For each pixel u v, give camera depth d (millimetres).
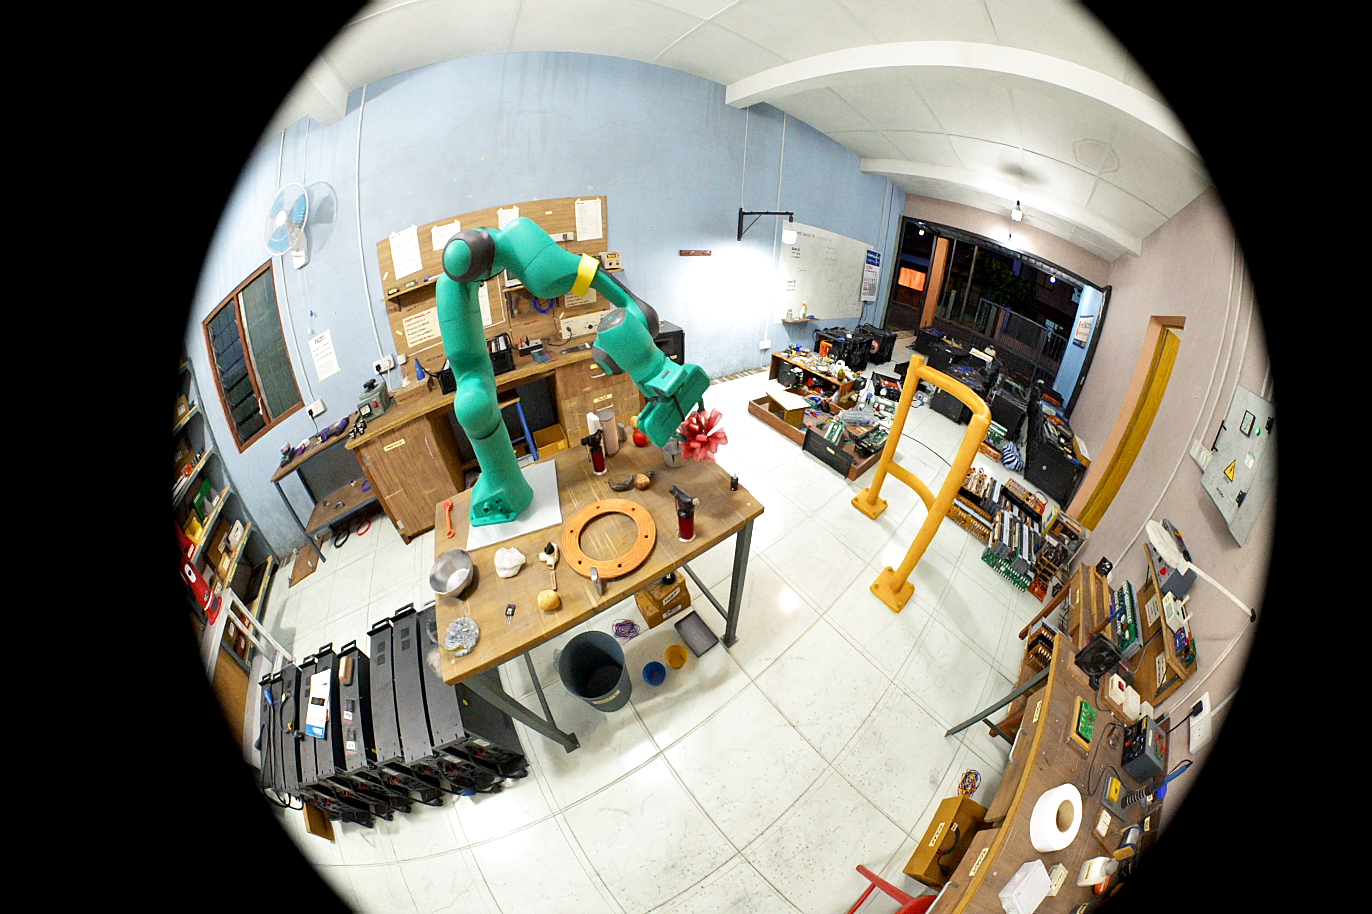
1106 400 1841
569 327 2095
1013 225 3173
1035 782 281
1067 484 2153
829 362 3368
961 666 1225
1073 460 2057
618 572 688
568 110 1408
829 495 2275
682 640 1393
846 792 850
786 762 972
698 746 1018
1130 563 794
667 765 945
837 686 1227
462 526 745
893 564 1788
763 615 1524
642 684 1205
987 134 1406
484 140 1171
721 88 1921
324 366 1015
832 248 3987
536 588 643
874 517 2074
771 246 3336
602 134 1685
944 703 1090
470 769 637
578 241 2069
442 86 677
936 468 2646
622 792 832
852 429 2827
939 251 6386
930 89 1201
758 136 2442
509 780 747
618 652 1127
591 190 1914
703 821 778
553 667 1193
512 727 897
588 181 1856
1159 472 703
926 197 4211
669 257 2669
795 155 2817
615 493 920
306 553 1069
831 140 2952
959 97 1116
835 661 1326
